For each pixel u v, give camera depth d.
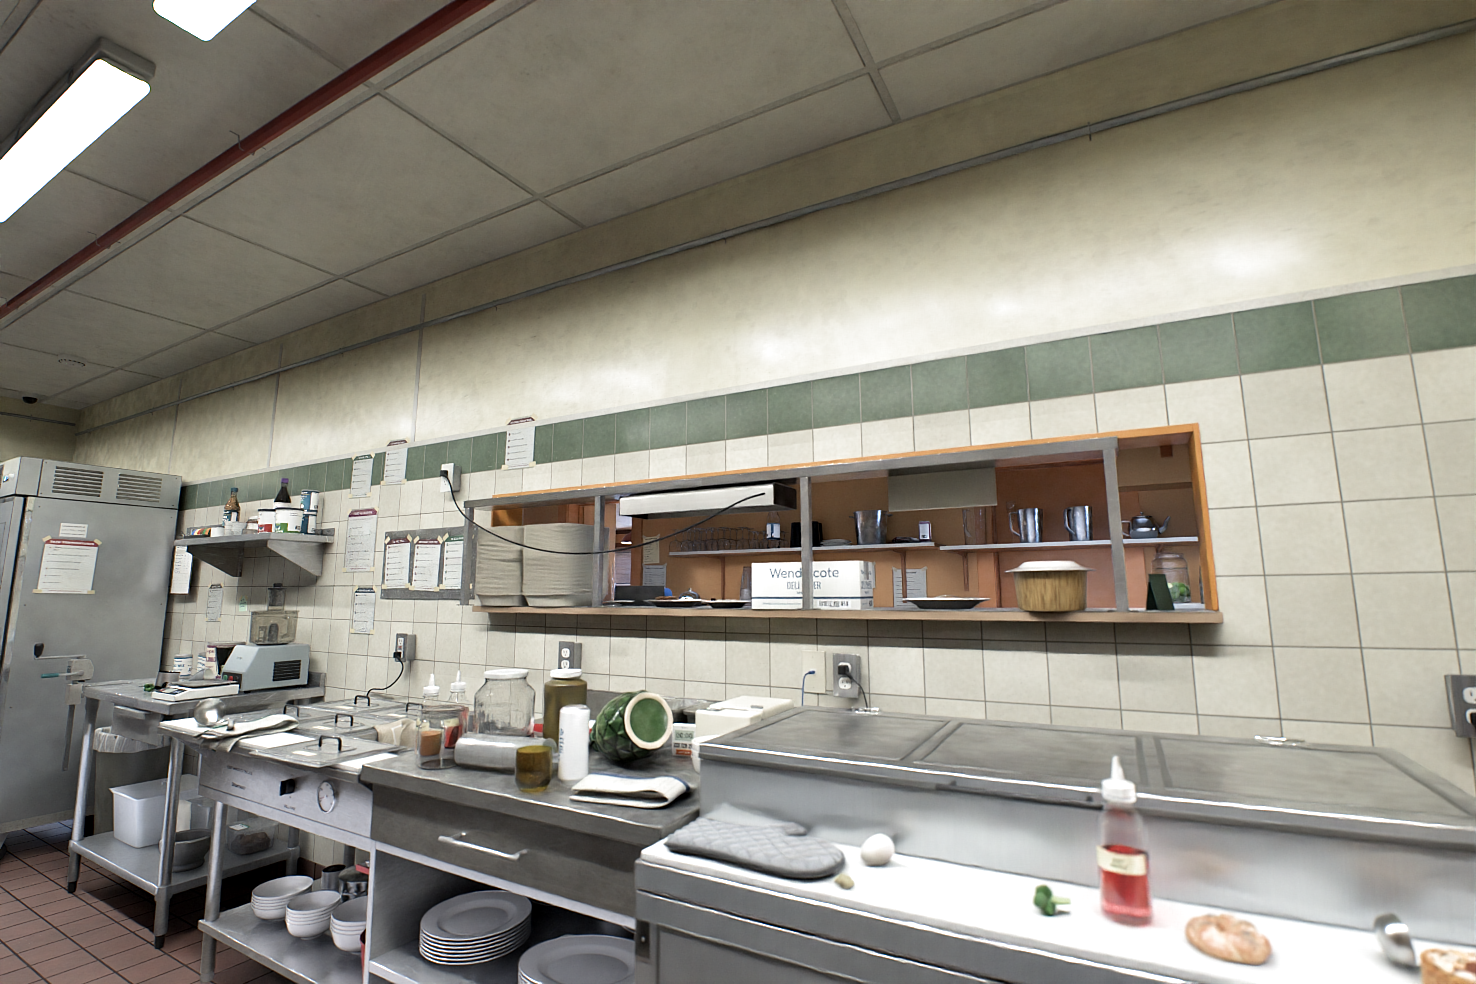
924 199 1.925
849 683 1.786
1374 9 1.457
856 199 2.024
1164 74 1.656
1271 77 1.523
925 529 3.658
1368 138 1.435
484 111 1.931
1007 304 1.771
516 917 1.683
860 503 4.096
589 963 1.510
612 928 1.778
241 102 1.868
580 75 1.798
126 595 3.633
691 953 1.055
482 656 2.540
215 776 2.245
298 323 3.449
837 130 2.024
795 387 2.046
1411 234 1.378
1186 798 0.936
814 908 0.970
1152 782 1.017
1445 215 1.354
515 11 1.595
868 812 1.148
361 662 2.897
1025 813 1.032
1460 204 1.344
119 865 2.629
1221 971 0.746
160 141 2.022
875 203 1.999
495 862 1.423
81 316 3.312
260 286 3.022
